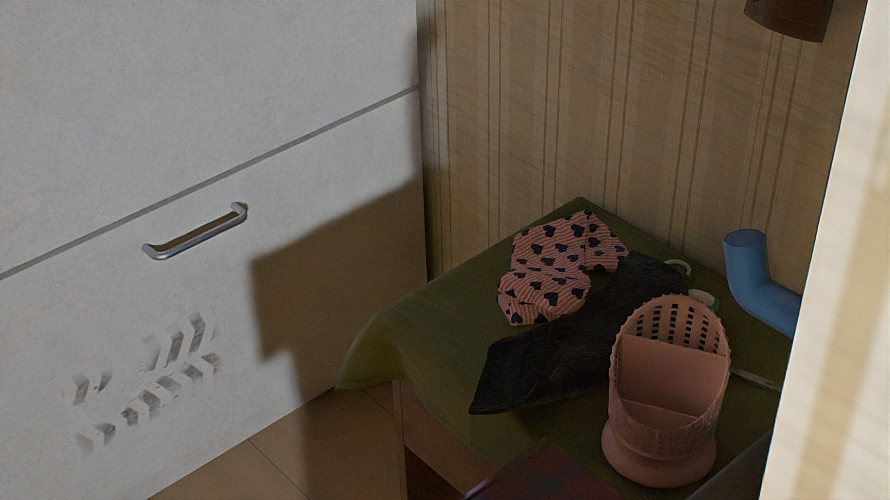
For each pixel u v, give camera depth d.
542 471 0.816
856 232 0.096
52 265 1.331
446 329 1.249
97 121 1.284
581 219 1.350
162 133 1.351
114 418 1.504
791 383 0.110
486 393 1.160
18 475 1.438
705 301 1.249
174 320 1.498
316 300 1.667
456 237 1.762
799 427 0.112
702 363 1.048
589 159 1.448
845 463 0.109
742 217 1.291
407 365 1.270
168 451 1.601
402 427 1.376
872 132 0.091
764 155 1.228
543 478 0.810
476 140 1.615
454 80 1.594
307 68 1.457
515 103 1.513
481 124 1.590
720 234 1.328
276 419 1.775
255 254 1.542
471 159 1.644
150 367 1.506
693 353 1.044
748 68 1.194
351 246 1.665
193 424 1.610
